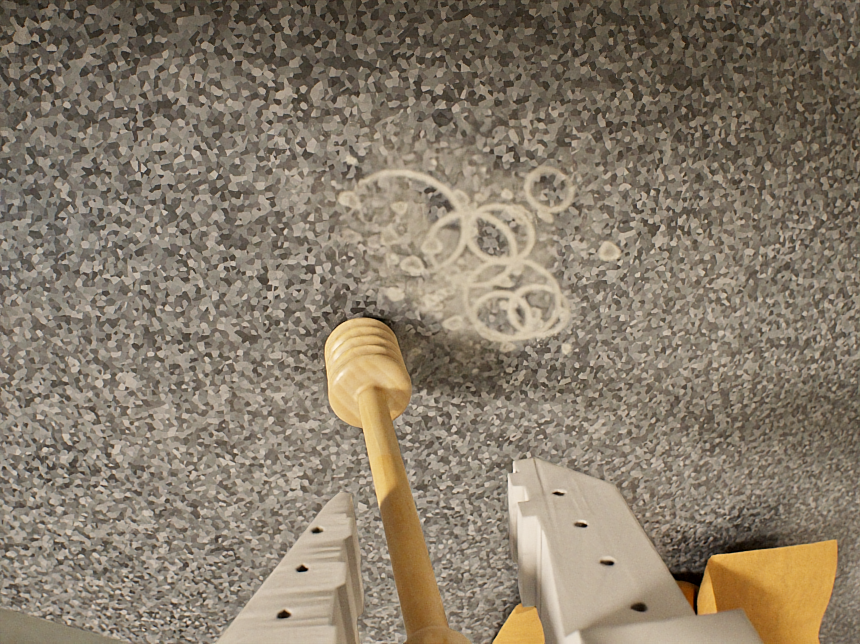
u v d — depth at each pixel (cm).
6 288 16.0
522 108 16.3
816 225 19.1
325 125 15.7
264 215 16.4
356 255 17.2
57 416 17.7
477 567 22.6
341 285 17.5
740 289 19.6
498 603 23.6
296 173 16.1
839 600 27.8
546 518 9.8
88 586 20.4
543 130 16.6
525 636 24.2
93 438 18.2
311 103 15.4
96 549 19.8
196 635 22.0
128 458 18.6
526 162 16.9
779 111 17.3
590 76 16.2
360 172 16.3
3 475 18.2
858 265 20.0
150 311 16.9
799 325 20.5
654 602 7.6
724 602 24.1
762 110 17.2
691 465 22.3
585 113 16.6
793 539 25.1
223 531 20.3
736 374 20.9
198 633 22.0
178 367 17.7
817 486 24.0
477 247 17.6
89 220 15.7
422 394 19.3
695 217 18.3
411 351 18.6
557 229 17.8
